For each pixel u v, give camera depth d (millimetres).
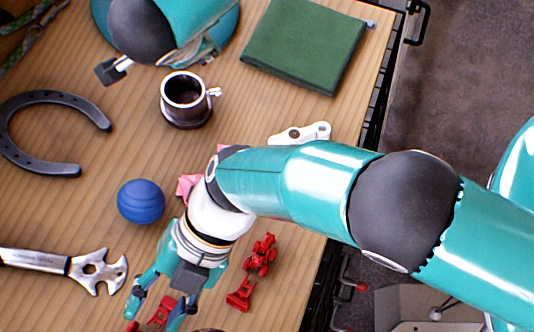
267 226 1098
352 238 622
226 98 1172
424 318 1614
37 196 1075
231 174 766
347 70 1218
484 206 588
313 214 633
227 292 1053
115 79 936
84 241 1058
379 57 1234
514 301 600
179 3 773
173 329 977
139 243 1066
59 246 1051
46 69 1153
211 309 1041
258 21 1233
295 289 1066
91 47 1177
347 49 1218
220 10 785
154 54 808
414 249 581
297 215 650
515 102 2051
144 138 1129
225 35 1198
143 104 1150
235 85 1182
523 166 959
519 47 2122
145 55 808
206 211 844
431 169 583
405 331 1529
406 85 2031
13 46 1161
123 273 1044
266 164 697
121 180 1099
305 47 1212
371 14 1265
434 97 2028
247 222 868
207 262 876
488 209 589
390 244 579
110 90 1153
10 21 1168
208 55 1006
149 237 1071
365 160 613
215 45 1037
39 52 1163
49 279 1032
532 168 956
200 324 1031
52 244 1051
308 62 1202
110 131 1123
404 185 571
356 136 1173
